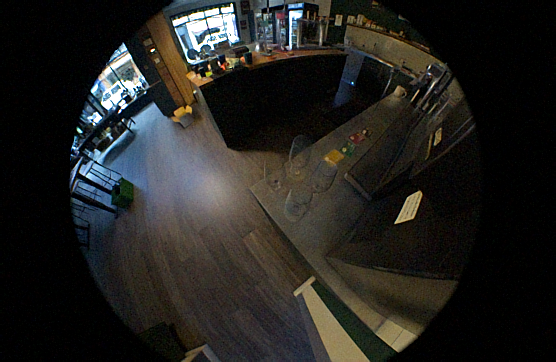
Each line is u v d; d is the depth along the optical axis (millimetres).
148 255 1078
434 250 61
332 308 459
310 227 367
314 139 1759
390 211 198
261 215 1306
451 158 52
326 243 342
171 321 750
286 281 1008
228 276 1034
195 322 785
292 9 1985
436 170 67
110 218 1278
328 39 2560
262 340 736
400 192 213
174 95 2131
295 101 1823
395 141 463
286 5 1960
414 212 126
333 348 239
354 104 2228
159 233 1213
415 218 116
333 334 302
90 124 1417
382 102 712
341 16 1775
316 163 468
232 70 975
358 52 1946
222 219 1296
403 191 200
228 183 1491
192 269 1049
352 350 192
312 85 1751
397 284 89
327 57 1422
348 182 427
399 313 108
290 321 826
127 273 929
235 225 1265
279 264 1083
